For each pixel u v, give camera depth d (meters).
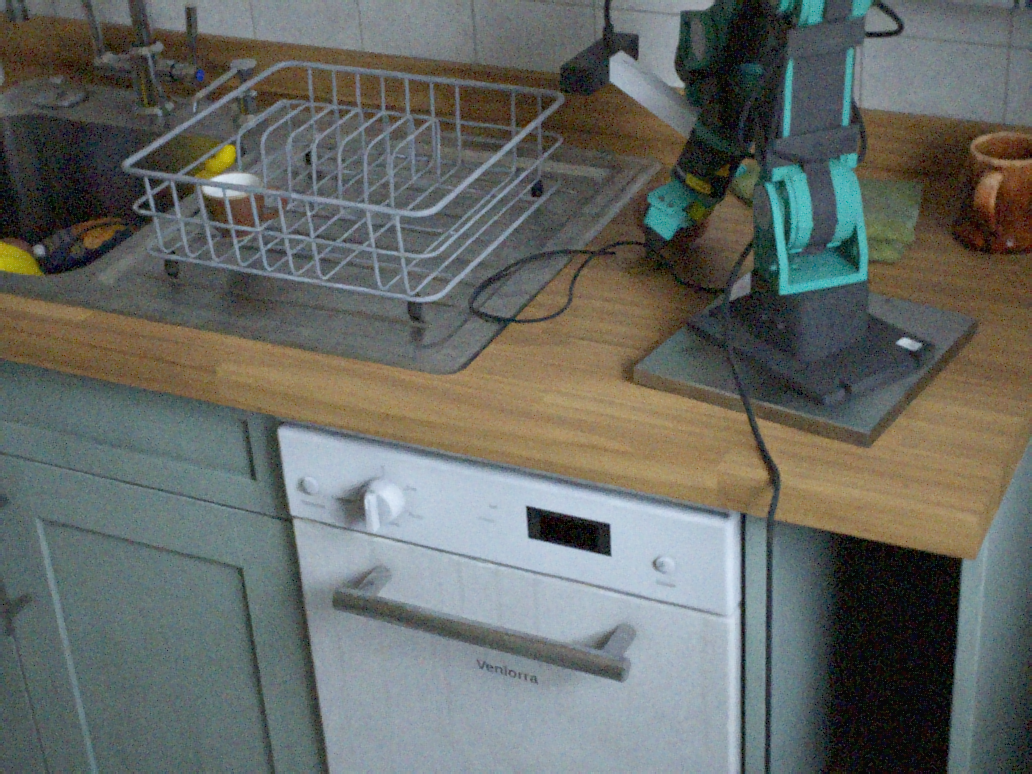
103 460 1.878
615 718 1.716
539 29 2.098
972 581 1.490
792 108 1.509
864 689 2.013
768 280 1.585
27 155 2.293
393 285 1.821
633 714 1.704
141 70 2.204
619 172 2.005
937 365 1.590
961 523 1.421
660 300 1.751
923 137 1.939
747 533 1.566
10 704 2.149
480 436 1.590
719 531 1.555
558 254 1.841
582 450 1.549
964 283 1.743
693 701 1.664
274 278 1.850
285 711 1.940
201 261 1.833
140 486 1.875
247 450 1.792
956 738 1.573
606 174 2.004
